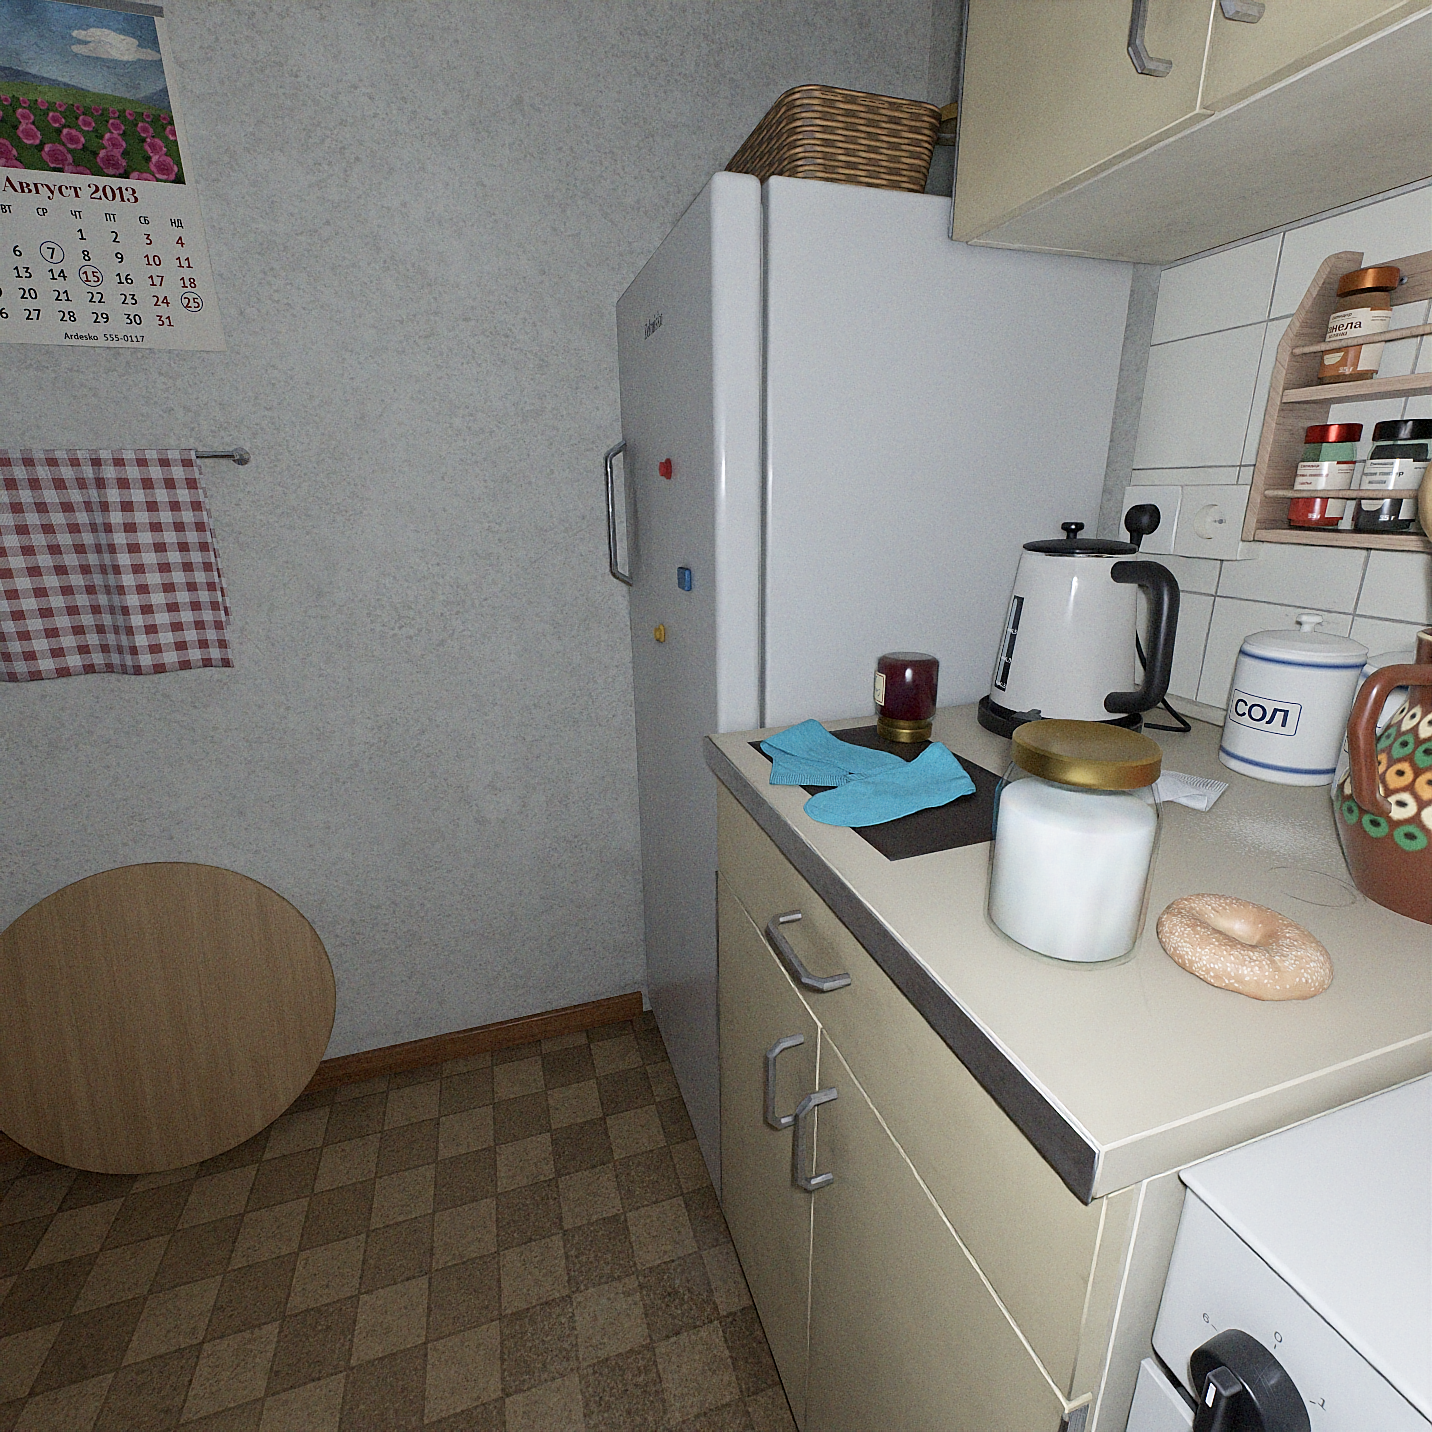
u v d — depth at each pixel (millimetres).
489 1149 1306
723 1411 931
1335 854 570
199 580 1109
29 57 937
